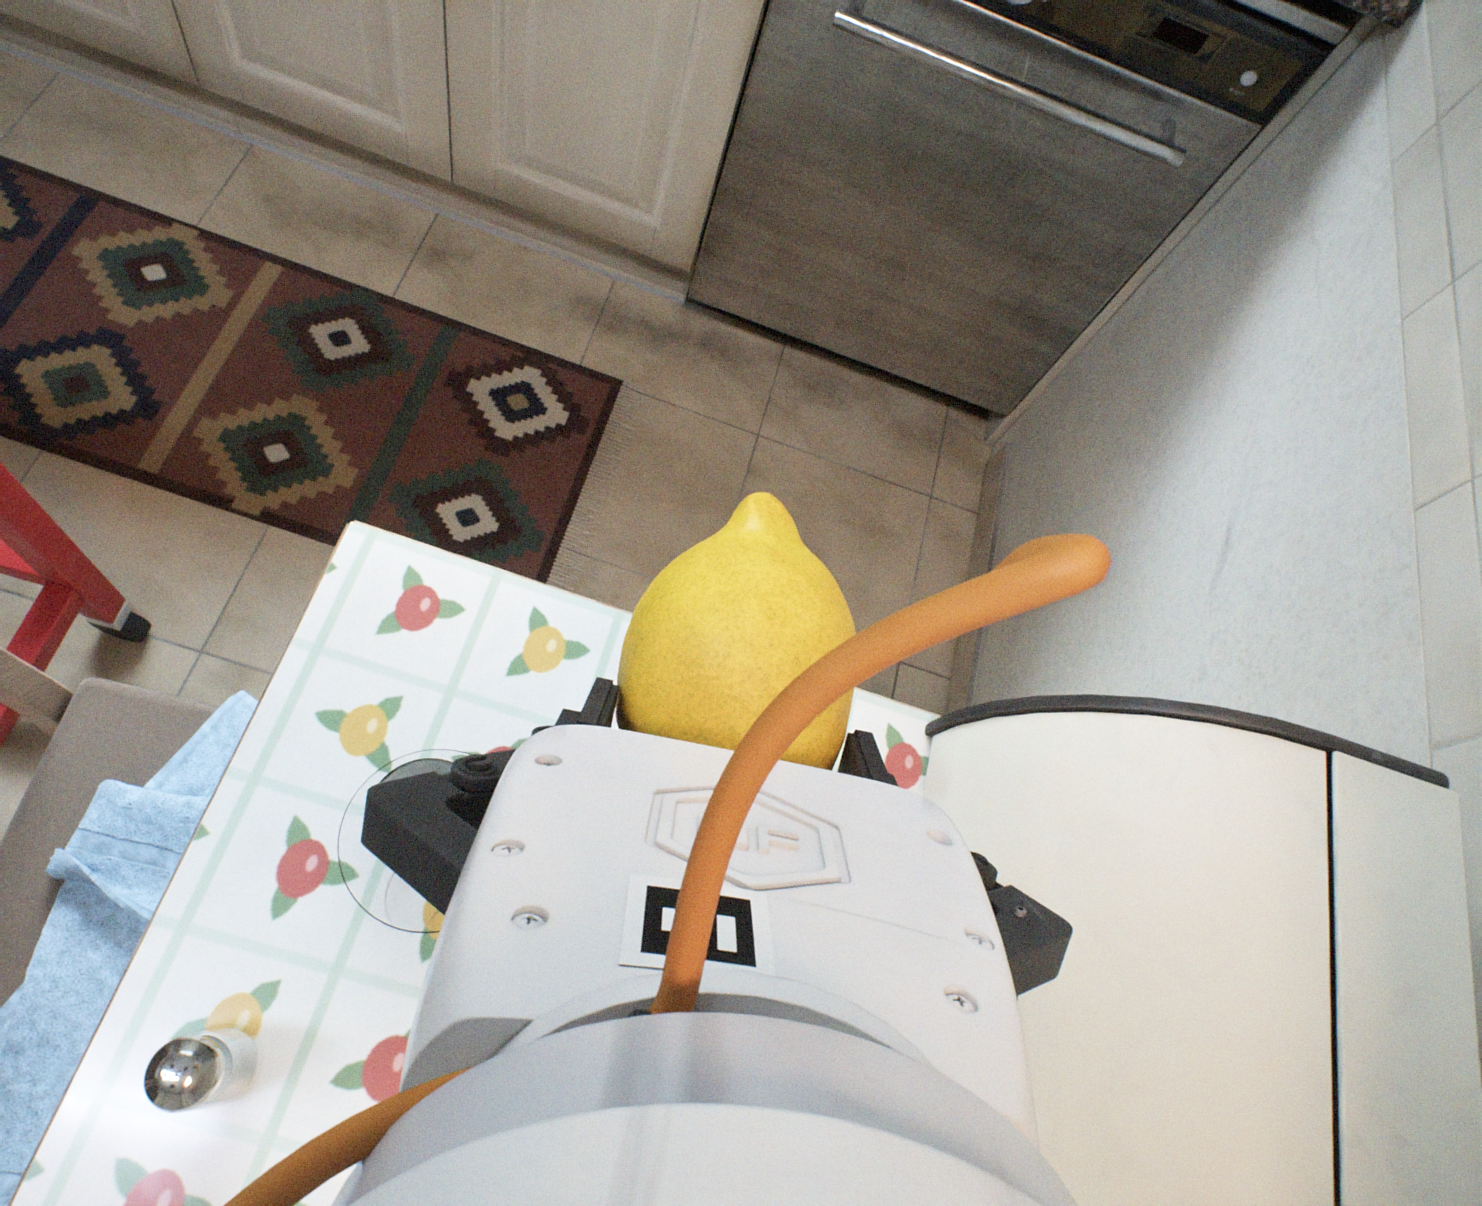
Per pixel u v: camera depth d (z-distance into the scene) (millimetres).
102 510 1361
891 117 1228
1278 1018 489
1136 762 560
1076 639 1215
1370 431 821
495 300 1650
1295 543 868
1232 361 1073
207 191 1597
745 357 1728
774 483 1642
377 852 205
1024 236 1338
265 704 601
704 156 1367
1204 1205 454
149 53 1453
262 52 1402
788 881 164
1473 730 634
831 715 266
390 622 639
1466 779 627
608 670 661
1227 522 981
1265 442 963
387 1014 553
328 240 1616
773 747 103
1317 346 932
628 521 1550
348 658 623
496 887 150
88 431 1395
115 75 1595
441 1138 92
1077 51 1099
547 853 160
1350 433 845
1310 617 817
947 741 665
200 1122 513
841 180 1331
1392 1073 486
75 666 1276
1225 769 547
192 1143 509
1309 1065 481
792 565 270
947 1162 83
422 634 641
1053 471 1467
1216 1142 465
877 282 1479
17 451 1364
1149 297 1339
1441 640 681
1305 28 1021
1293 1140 466
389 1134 101
